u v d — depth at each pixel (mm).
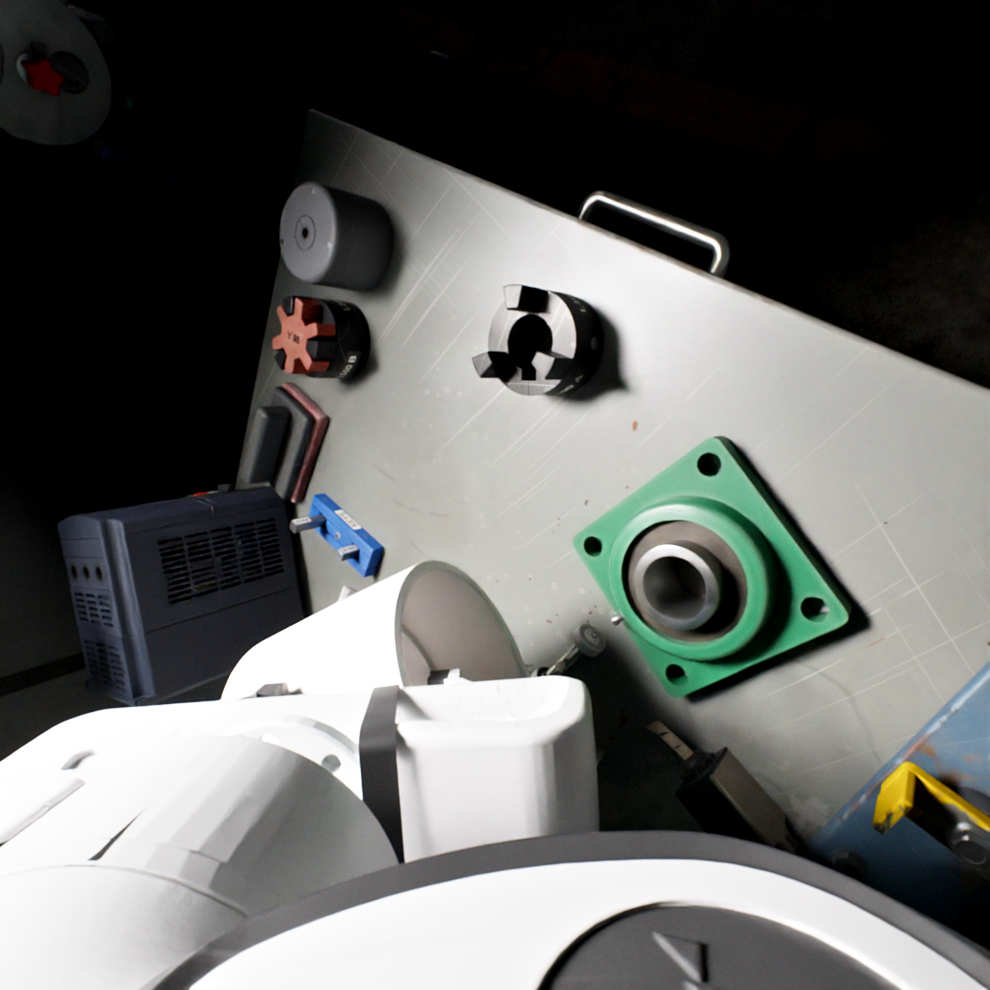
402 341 477
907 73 957
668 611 332
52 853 94
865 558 302
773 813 340
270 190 1995
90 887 86
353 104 1704
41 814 114
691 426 346
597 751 413
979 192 926
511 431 425
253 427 536
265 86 1929
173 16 1109
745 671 348
